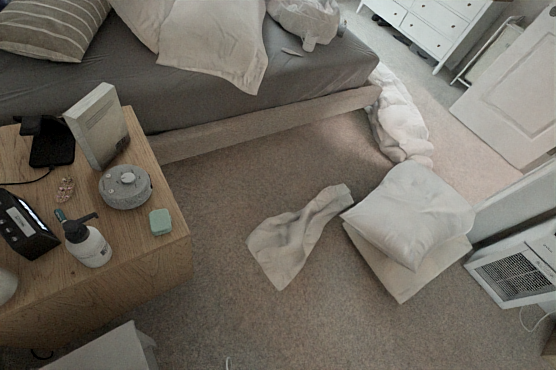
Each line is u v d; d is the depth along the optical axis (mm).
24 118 586
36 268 533
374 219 1170
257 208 1351
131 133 782
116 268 582
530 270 1205
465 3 2440
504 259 1368
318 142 1762
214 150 1498
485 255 1358
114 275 604
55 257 553
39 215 591
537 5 2375
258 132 1449
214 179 1386
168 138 1143
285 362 997
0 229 495
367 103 1927
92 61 1011
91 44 1065
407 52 3053
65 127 698
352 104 1808
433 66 2996
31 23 881
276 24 1590
